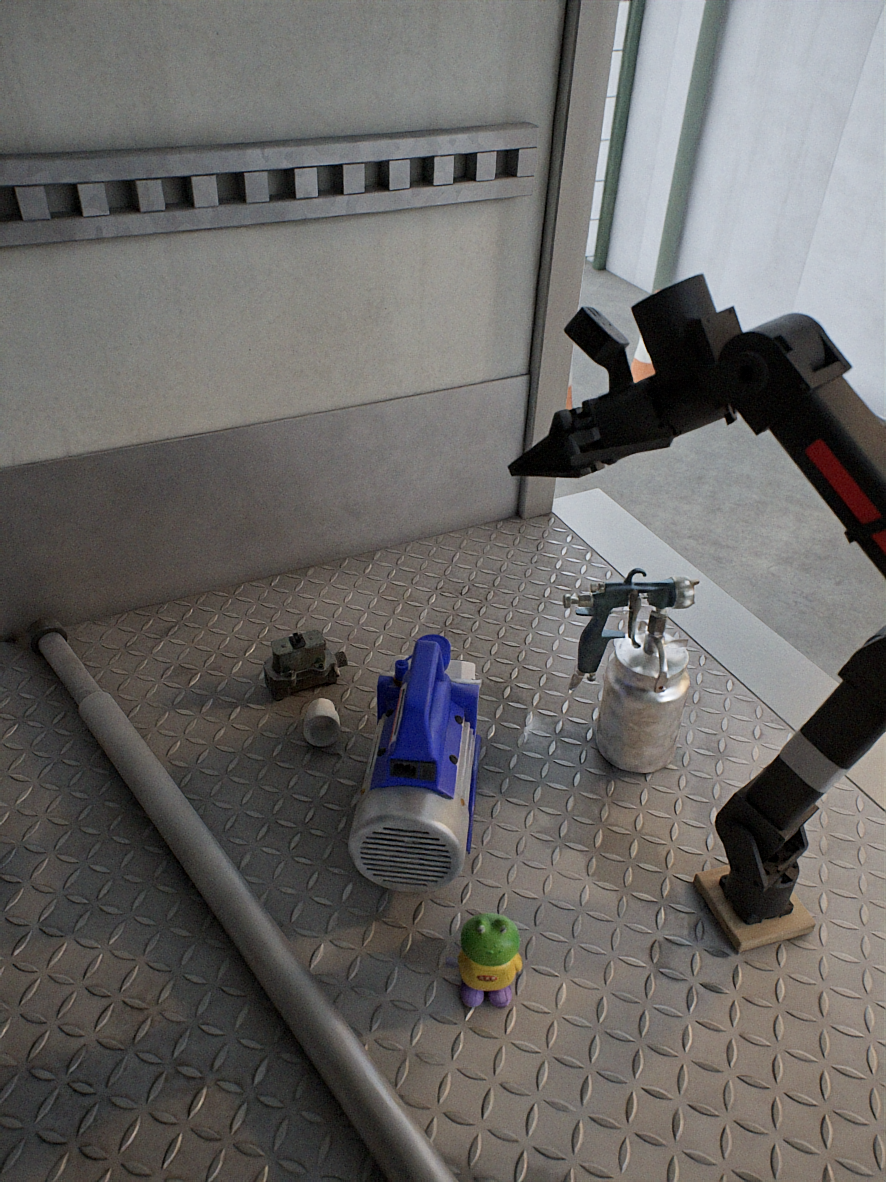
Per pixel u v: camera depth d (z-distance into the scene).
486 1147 0.819
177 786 1.081
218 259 1.162
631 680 1.089
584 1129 0.834
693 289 0.770
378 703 1.067
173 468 1.279
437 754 0.936
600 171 5.539
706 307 0.775
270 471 1.349
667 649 1.101
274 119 1.105
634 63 5.063
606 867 1.048
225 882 0.963
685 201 4.955
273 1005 0.911
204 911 0.988
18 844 1.048
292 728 1.198
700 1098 0.859
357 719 1.214
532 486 1.569
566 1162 0.813
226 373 1.246
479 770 1.153
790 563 3.321
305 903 0.999
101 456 1.226
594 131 1.268
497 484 1.556
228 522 1.364
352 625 1.365
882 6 3.858
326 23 1.077
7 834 1.058
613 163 5.326
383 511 1.480
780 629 3.027
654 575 1.489
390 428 1.400
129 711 1.213
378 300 1.286
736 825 0.926
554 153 1.279
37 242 1.040
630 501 3.617
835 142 4.137
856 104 4.018
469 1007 0.915
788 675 1.312
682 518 3.532
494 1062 0.875
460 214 1.272
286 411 1.316
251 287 1.199
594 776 1.152
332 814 1.092
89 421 1.201
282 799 1.107
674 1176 0.809
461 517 1.561
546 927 0.986
